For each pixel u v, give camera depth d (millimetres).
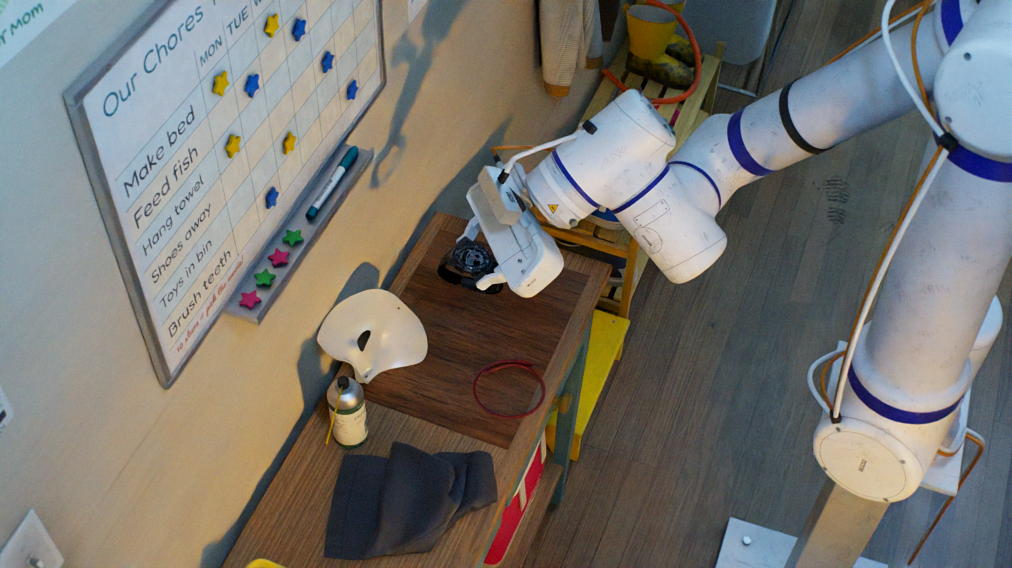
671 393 2773
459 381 1827
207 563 1610
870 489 1546
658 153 1526
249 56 1268
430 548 1628
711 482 2617
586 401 2596
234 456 1592
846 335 2896
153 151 1142
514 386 1823
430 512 1642
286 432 1753
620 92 3034
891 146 3352
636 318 2917
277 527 1656
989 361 2851
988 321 1573
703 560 2491
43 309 1059
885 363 1416
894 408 1432
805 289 2990
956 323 1315
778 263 3046
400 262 2022
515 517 2170
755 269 3030
